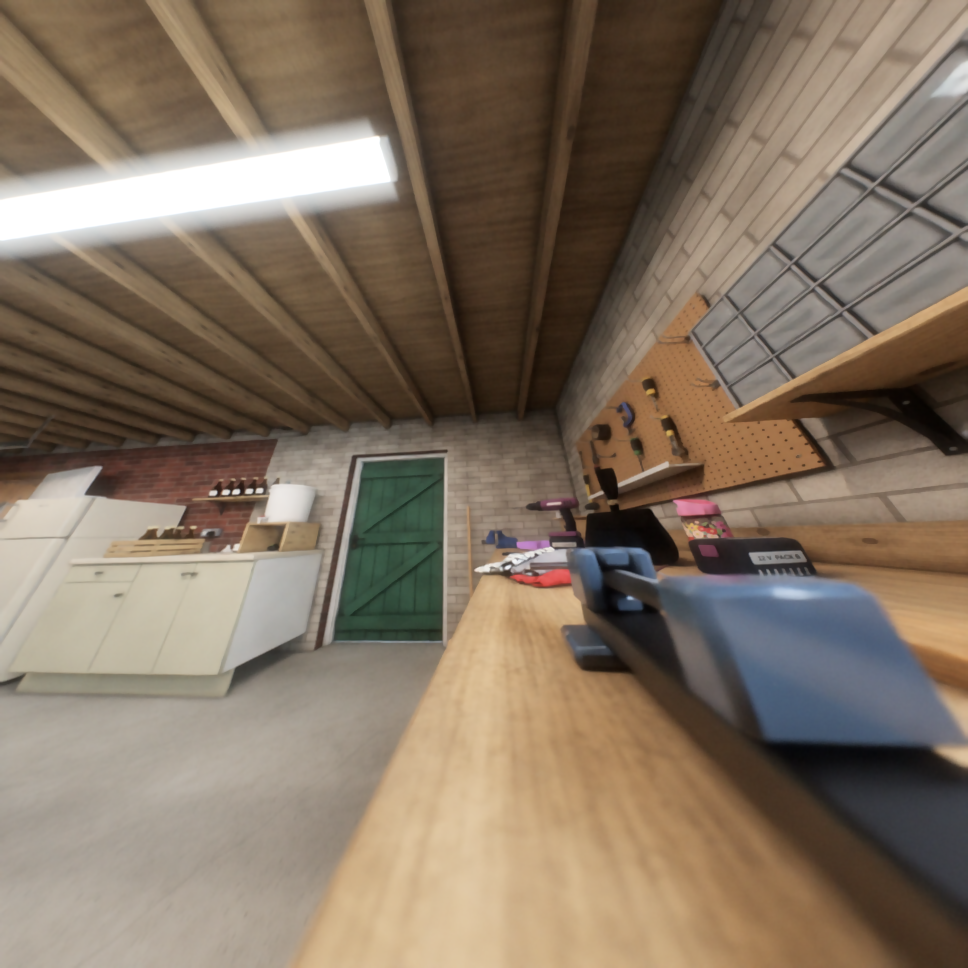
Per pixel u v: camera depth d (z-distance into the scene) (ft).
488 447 7.422
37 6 1.816
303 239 3.265
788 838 0.177
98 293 3.878
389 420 8.097
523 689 0.356
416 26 1.928
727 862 0.165
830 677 0.167
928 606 0.654
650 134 2.488
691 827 0.185
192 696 4.053
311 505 6.673
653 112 2.358
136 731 3.324
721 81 1.934
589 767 0.235
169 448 8.637
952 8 1.013
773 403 1.320
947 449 1.108
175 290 3.868
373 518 7.212
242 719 3.489
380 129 2.407
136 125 2.342
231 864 1.915
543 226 3.008
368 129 2.405
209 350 5.086
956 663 0.328
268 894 1.746
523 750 0.255
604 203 3.000
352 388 6.070
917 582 0.921
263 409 6.783
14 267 3.326
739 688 0.172
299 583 5.682
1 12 1.825
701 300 2.207
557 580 1.039
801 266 1.178
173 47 1.980
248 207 2.938
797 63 1.491
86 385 5.609
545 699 0.333
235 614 4.328
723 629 0.184
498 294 4.092
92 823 2.230
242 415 7.631
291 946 1.518
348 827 2.138
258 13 1.863
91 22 1.877
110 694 4.178
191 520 7.319
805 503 1.649
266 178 2.305
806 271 1.159
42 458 9.023
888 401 1.267
